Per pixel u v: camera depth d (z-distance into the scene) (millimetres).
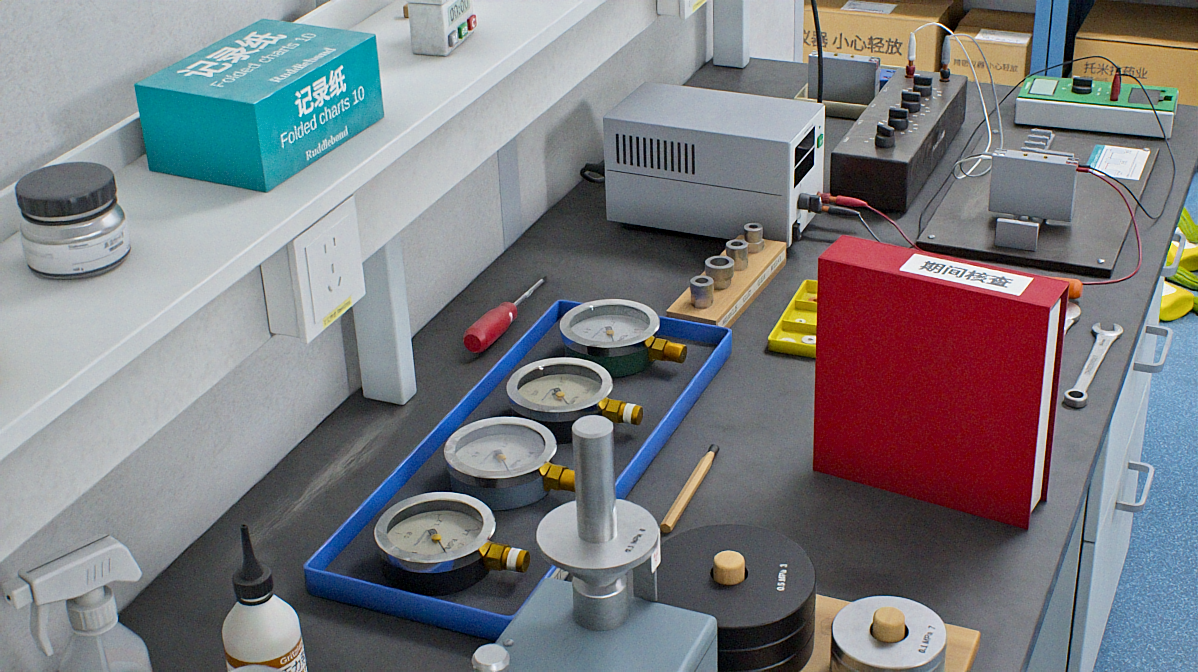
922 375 1572
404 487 1669
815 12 2261
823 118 2121
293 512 1656
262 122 1254
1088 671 2492
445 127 1519
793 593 1380
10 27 1293
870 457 1643
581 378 1785
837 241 1601
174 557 1602
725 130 2055
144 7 1432
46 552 1431
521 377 1762
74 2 1353
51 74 1342
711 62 2692
